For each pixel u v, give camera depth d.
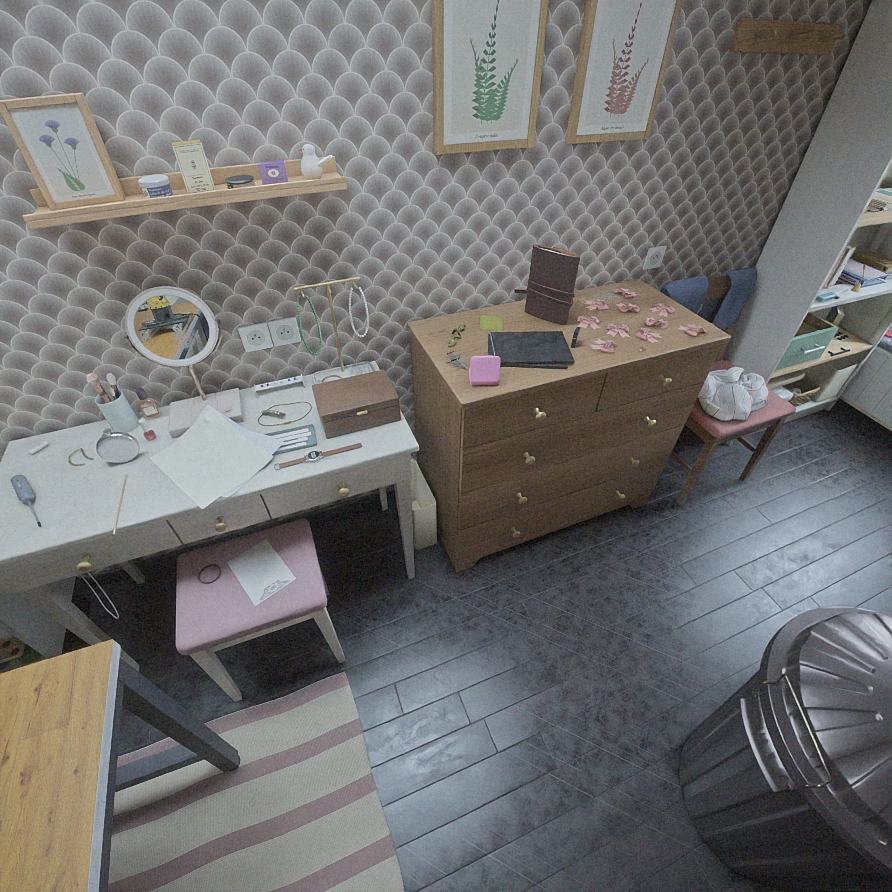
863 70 1.449
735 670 1.558
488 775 1.344
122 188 1.021
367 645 1.626
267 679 1.539
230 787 1.313
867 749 0.768
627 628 1.671
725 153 1.572
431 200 1.313
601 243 1.629
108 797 0.709
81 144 0.918
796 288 1.851
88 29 0.847
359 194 1.231
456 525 1.642
